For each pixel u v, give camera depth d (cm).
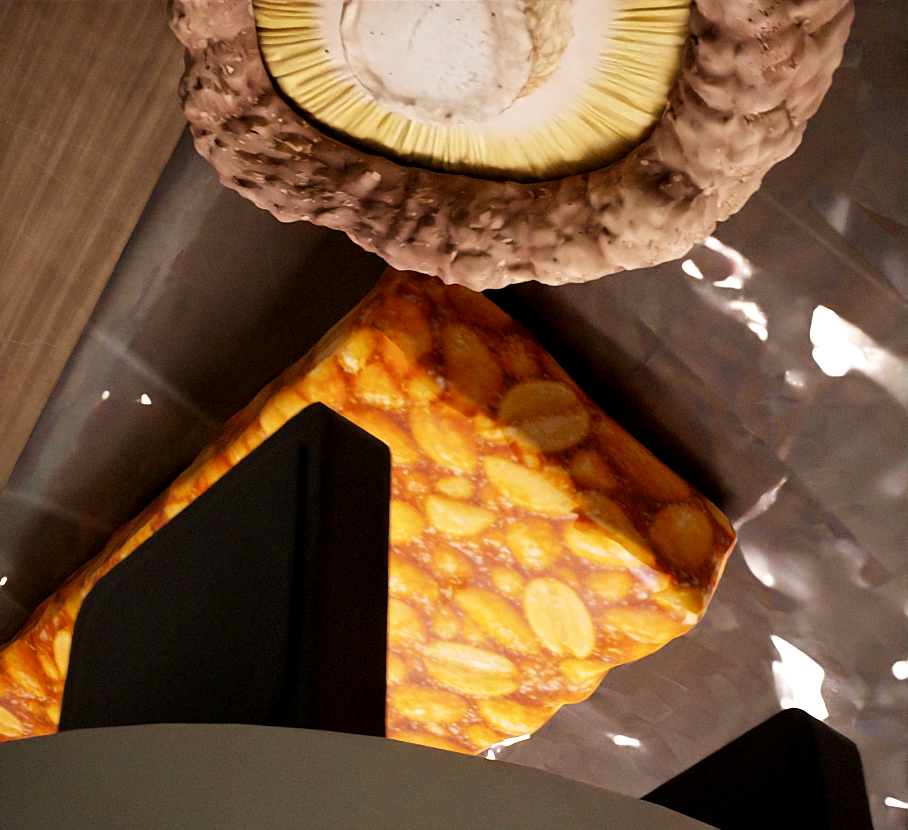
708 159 15.7
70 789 7.2
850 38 17.1
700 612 19.9
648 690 23.0
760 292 19.0
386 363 19.6
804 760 11.4
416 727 22.8
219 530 10.2
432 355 19.5
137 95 21.0
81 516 25.7
